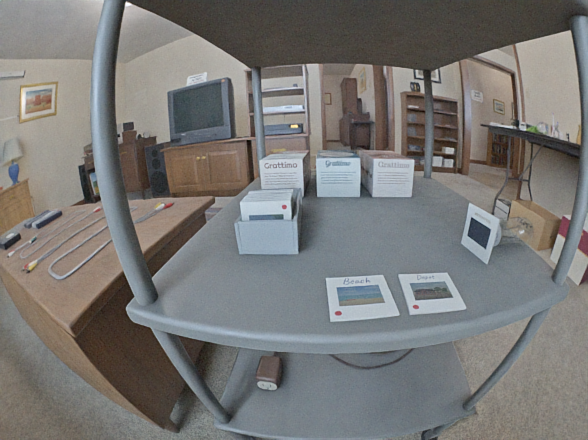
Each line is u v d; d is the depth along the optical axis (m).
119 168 0.136
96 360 0.212
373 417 0.273
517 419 0.214
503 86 3.328
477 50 0.225
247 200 0.240
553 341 0.364
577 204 0.095
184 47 2.903
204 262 0.234
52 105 1.639
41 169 1.715
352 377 0.360
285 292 0.188
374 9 0.193
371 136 4.799
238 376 0.372
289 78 3.033
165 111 3.359
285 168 0.406
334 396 0.326
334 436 0.250
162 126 3.464
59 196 2.133
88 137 2.604
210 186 2.189
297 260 0.232
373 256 0.230
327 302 0.174
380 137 4.321
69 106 2.011
